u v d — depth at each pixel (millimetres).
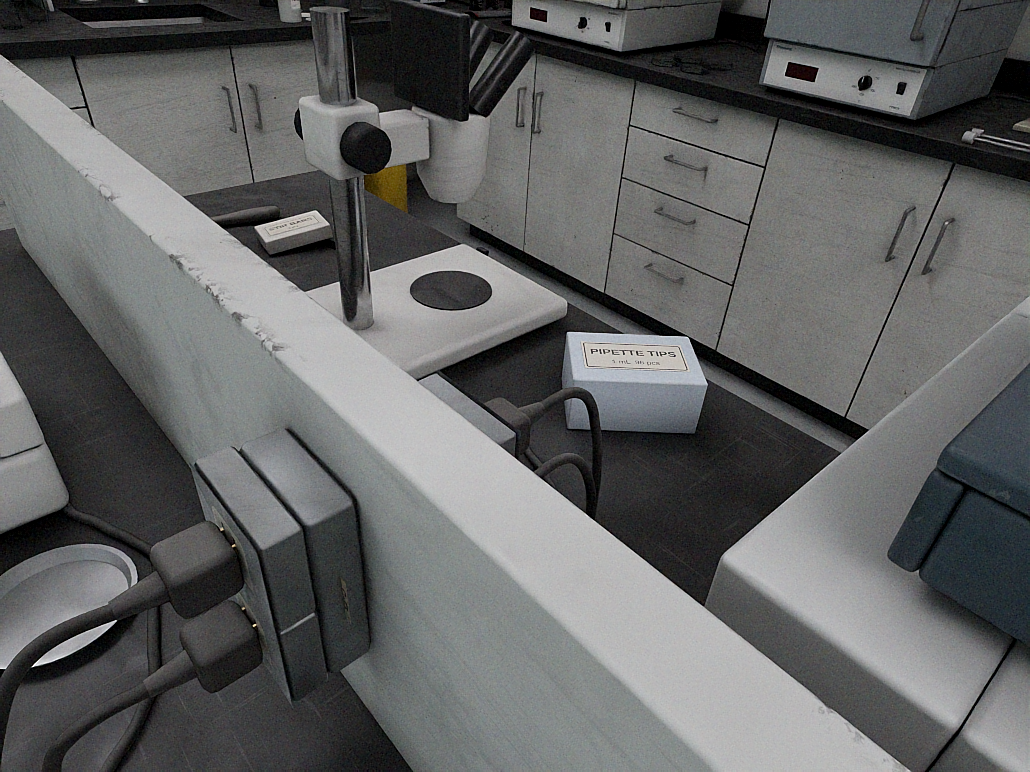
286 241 938
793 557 245
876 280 1837
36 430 495
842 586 236
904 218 1697
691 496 604
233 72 2286
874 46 1624
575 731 232
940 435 307
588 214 2520
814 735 188
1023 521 195
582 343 684
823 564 243
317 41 575
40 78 1964
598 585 224
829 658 224
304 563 304
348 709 434
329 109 590
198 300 389
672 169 2184
